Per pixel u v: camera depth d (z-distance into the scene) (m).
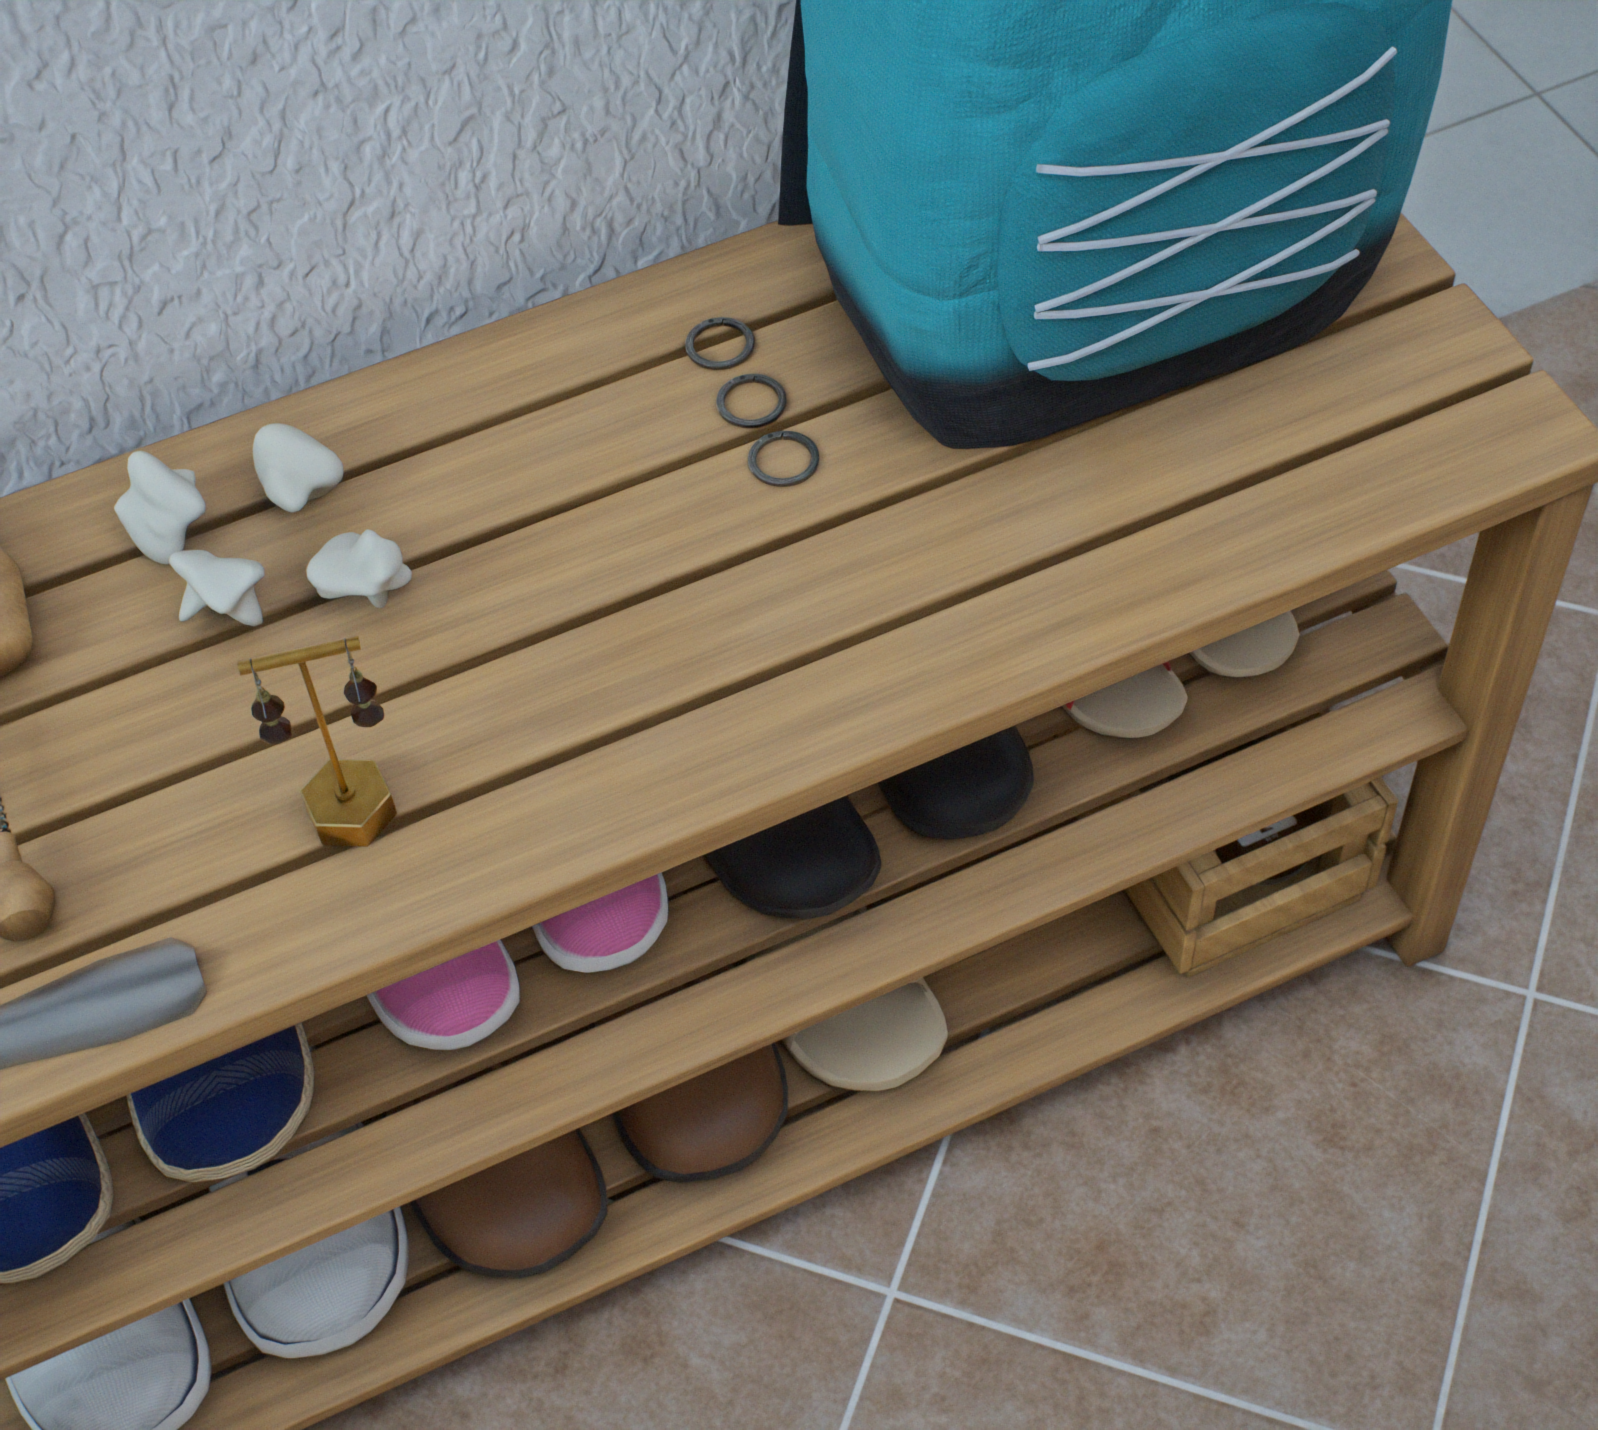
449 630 1.188
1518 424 1.238
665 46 1.250
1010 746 1.369
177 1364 1.378
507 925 1.104
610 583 1.201
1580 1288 1.477
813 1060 1.507
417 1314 1.438
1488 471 1.221
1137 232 1.118
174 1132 1.244
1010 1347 1.470
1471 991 1.596
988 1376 1.460
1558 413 1.241
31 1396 1.371
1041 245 1.102
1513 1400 1.440
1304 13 1.077
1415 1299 1.477
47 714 1.168
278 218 1.223
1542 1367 1.450
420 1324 1.434
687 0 1.234
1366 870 1.540
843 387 1.270
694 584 1.198
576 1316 1.491
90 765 1.149
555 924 1.317
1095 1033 1.527
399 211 1.253
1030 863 1.364
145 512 1.204
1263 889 1.573
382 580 1.160
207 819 1.129
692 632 1.181
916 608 1.187
